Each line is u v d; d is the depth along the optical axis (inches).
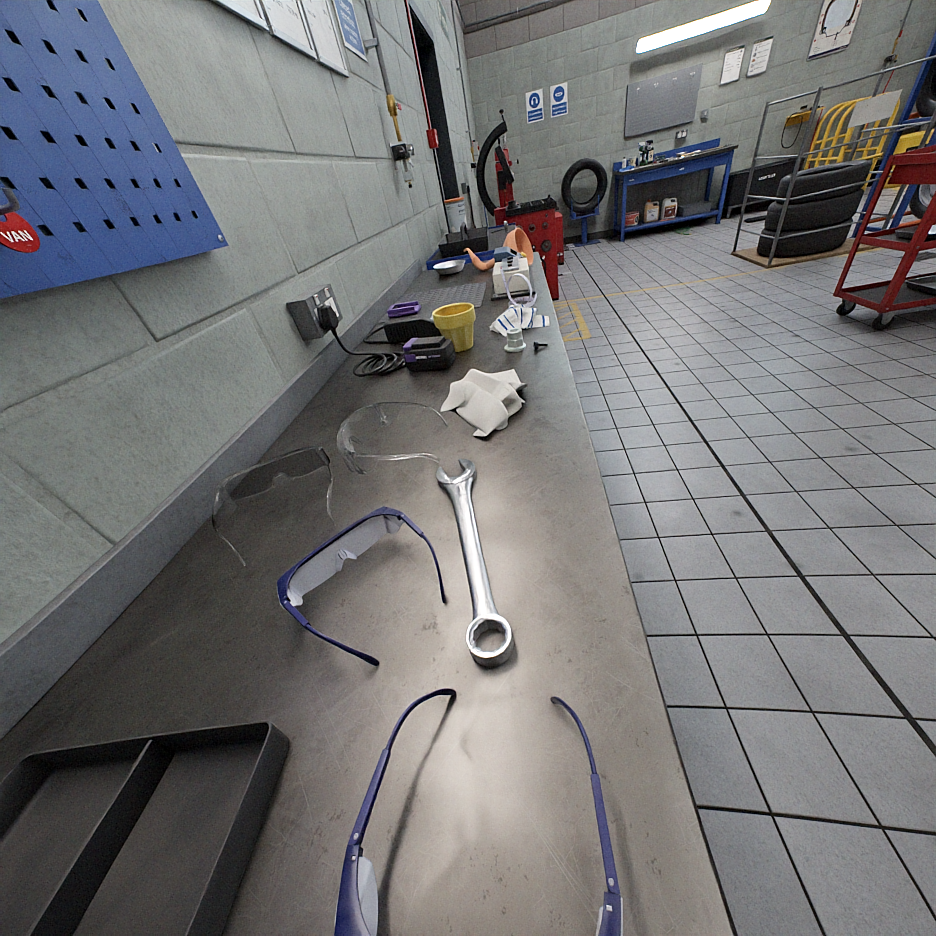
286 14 39.56
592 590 15.42
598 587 15.48
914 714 39.37
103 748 12.86
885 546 53.28
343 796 11.52
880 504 58.67
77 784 13.14
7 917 11.01
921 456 64.87
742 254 171.52
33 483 16.68
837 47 212.59
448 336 37.70
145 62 24.09
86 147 19.05
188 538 22.12
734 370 96.45
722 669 44.36
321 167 42.97
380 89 66.04
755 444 73.51
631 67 218.62
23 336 16.89
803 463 67.62
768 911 31.54
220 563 20.22
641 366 106.37
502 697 12.85
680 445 76.92
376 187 59.03
